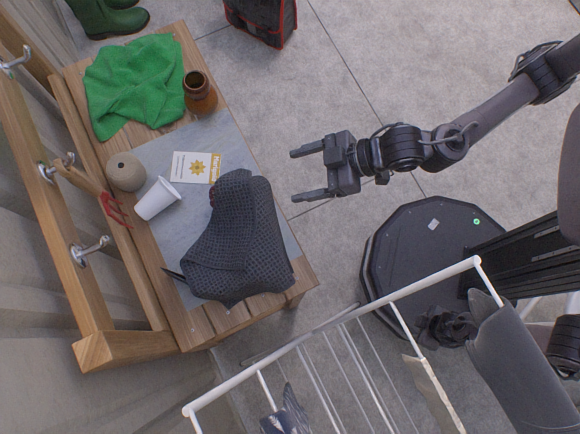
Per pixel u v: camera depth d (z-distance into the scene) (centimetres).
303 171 187.6
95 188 76.9
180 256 97.7
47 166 67.4
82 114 105.9
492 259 131.3
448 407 77.5
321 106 195.0
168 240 98.6
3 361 46.2
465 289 147.7
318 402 165.6
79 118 105.2
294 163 188.5
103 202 84.5
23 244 62.8
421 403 165.7
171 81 107.8
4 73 70.3
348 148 79.7
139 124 105.4
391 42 202.9
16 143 65.4
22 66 104.0
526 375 60.3
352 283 176.3
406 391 166.7
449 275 68.2
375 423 163.9
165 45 109.5
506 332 61.0
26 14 136.2
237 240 91.2
